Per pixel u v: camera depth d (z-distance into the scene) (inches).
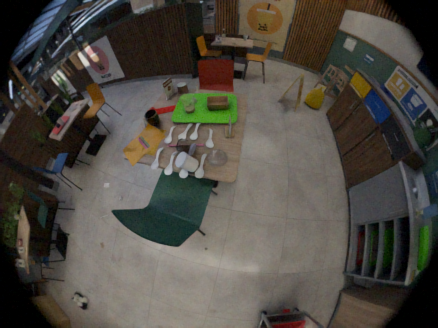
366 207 32.84
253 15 73.72
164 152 26.53
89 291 25.32
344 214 44.03
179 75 91.09
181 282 35.62
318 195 49.54
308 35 73.81
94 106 57.84
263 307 29.63
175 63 79.84
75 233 39.14
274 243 42.10
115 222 44.89
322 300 26.29
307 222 44.67
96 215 45.38
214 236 44.25
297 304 28.07
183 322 26.37
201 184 35.08
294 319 21.47
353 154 46.96
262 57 77.20
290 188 51.75
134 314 25.14
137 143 27.77
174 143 27.49
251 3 62.15
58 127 35.37
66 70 68.04
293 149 60.55
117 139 65.72
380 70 28.16
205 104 32.82
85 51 55.74
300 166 56.29
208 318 28.00
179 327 24.78
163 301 30.84
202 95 34.10
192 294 33.36
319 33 65.96
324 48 77.57
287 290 32.24
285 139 63.29
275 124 67.90
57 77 71.98
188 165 21.91
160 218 29.42
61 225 39.22
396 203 17.74
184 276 36.87
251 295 32.82
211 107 30.62
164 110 32.48
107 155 60.80
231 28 91.75
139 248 40.83
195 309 30.04
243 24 85.15
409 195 12.37
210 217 47.49
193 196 33.71
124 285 31.93
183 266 38.75
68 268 27.93
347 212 44.23
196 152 26.38
